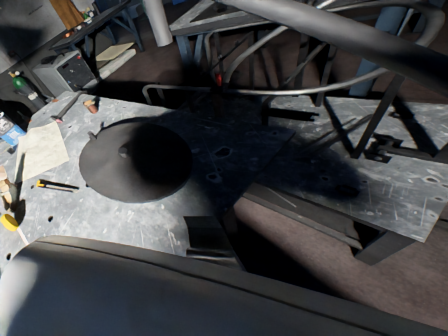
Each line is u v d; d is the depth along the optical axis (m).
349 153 0.542
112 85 2.375
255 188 0.749
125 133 0.441
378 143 0.525
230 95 0.924
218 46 0.756
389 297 0.502
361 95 0.720
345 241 0.550
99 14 2.681
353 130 0.573
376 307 0.500
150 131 0.405
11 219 0.433
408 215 0.415
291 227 0.686
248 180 0.275
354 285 0.540
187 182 0.317
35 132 0.742
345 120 0.608
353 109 0.620
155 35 0.052
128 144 0.409
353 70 1.008
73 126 0.660
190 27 0.925
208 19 0.878
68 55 1.929
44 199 0.456
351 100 0.643
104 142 0.455
